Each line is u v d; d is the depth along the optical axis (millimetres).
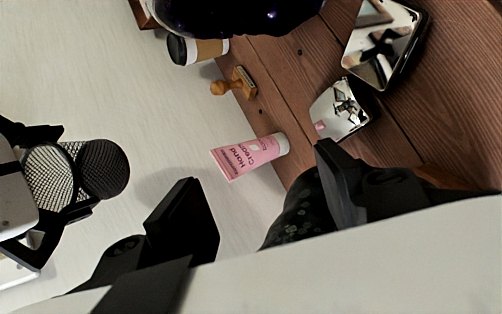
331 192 92
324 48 361
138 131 499
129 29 591
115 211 430
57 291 357
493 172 237
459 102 246
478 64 223
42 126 287
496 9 201
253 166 453
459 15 222
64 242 387
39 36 512
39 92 466
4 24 496
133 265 62
